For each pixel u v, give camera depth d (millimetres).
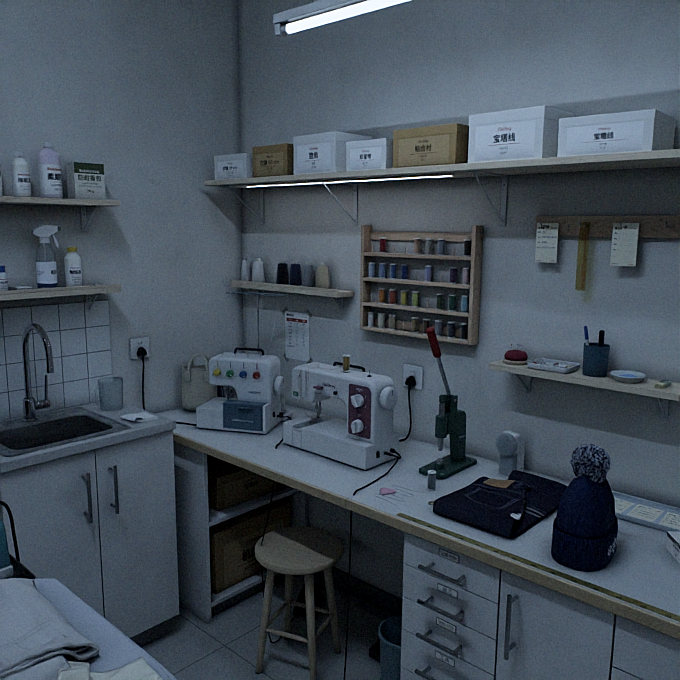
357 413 2189
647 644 1400
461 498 1829
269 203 2888
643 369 1897
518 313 2142
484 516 1744
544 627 1562
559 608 1530
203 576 2577
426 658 1824
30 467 2006
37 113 2311
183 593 2694
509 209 2120
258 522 2789
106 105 2492
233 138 2942
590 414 2019
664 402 1864
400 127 2370
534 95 2019
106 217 2546
